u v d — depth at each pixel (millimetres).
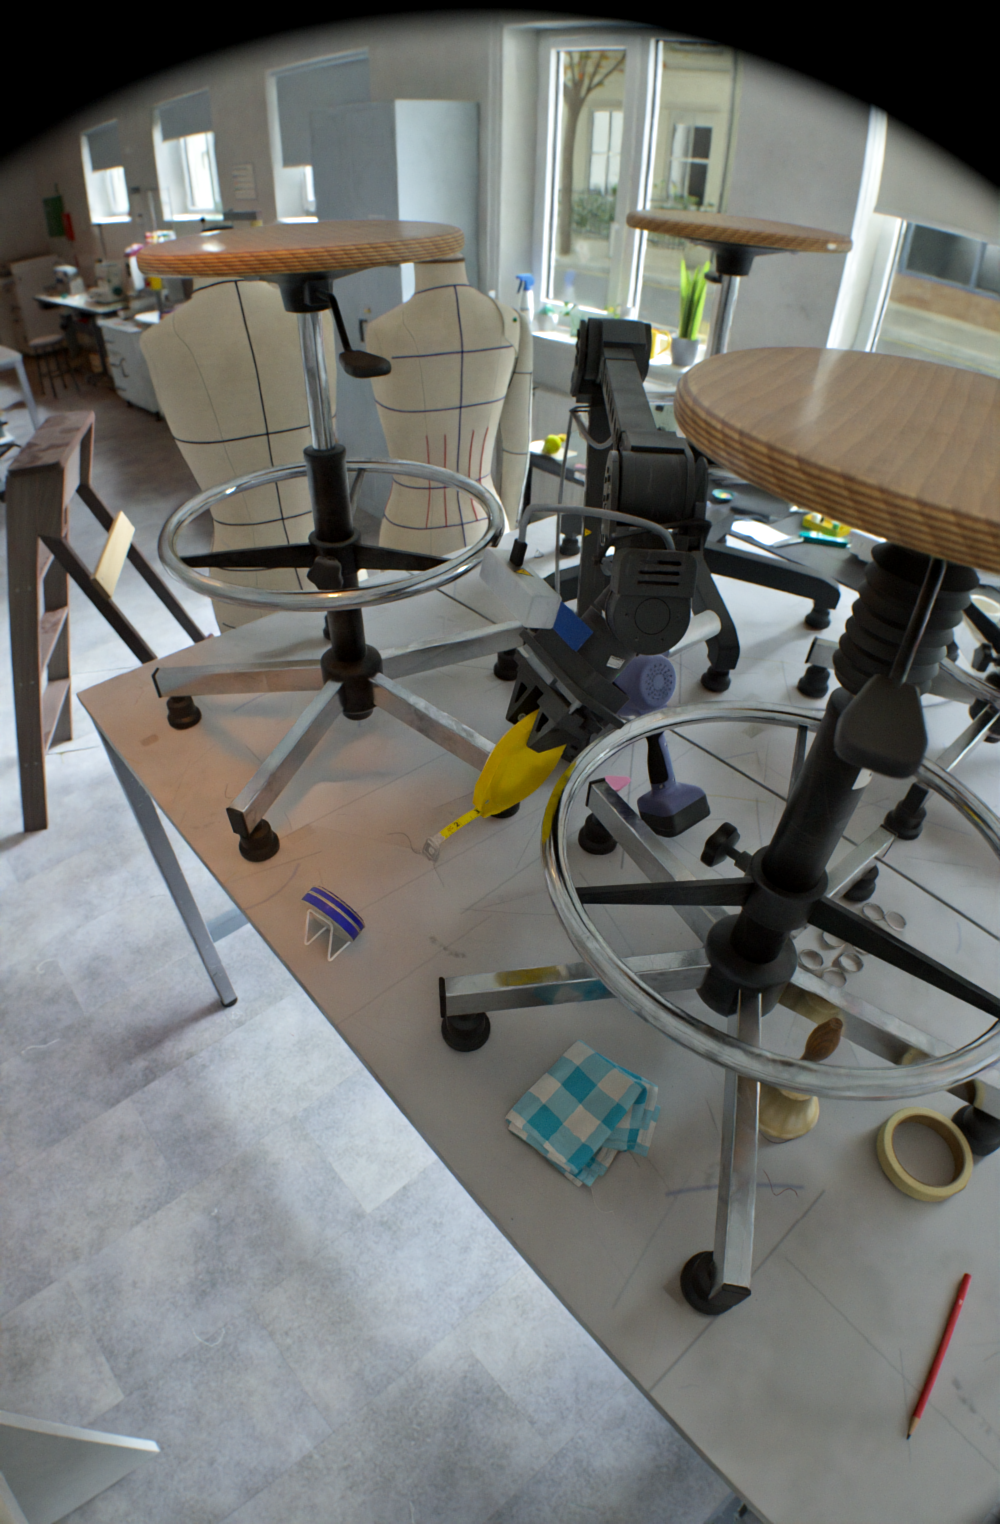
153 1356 1394
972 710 1105
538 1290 1502
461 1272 1526
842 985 848
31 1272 1490
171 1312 1454
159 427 5417
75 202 6172
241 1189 1638
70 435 1793
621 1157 713
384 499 3991
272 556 921
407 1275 1521
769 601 1471
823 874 640
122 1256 1526
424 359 1395
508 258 3154
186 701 1151
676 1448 1296
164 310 4941
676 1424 559
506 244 3103
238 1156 1690
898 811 999
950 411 388
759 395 374
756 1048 496
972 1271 628
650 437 575
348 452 4032
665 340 2957
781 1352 591
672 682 898
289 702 1220
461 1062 781
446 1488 1254
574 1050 769
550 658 611
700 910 781
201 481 1352
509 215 3020
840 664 486
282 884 949
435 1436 1315
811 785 553
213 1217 1593
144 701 1222
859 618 456
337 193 3042
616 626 538
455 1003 740
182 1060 1855
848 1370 578
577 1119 724
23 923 2146
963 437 353
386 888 946
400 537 1686
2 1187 1614
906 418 369
